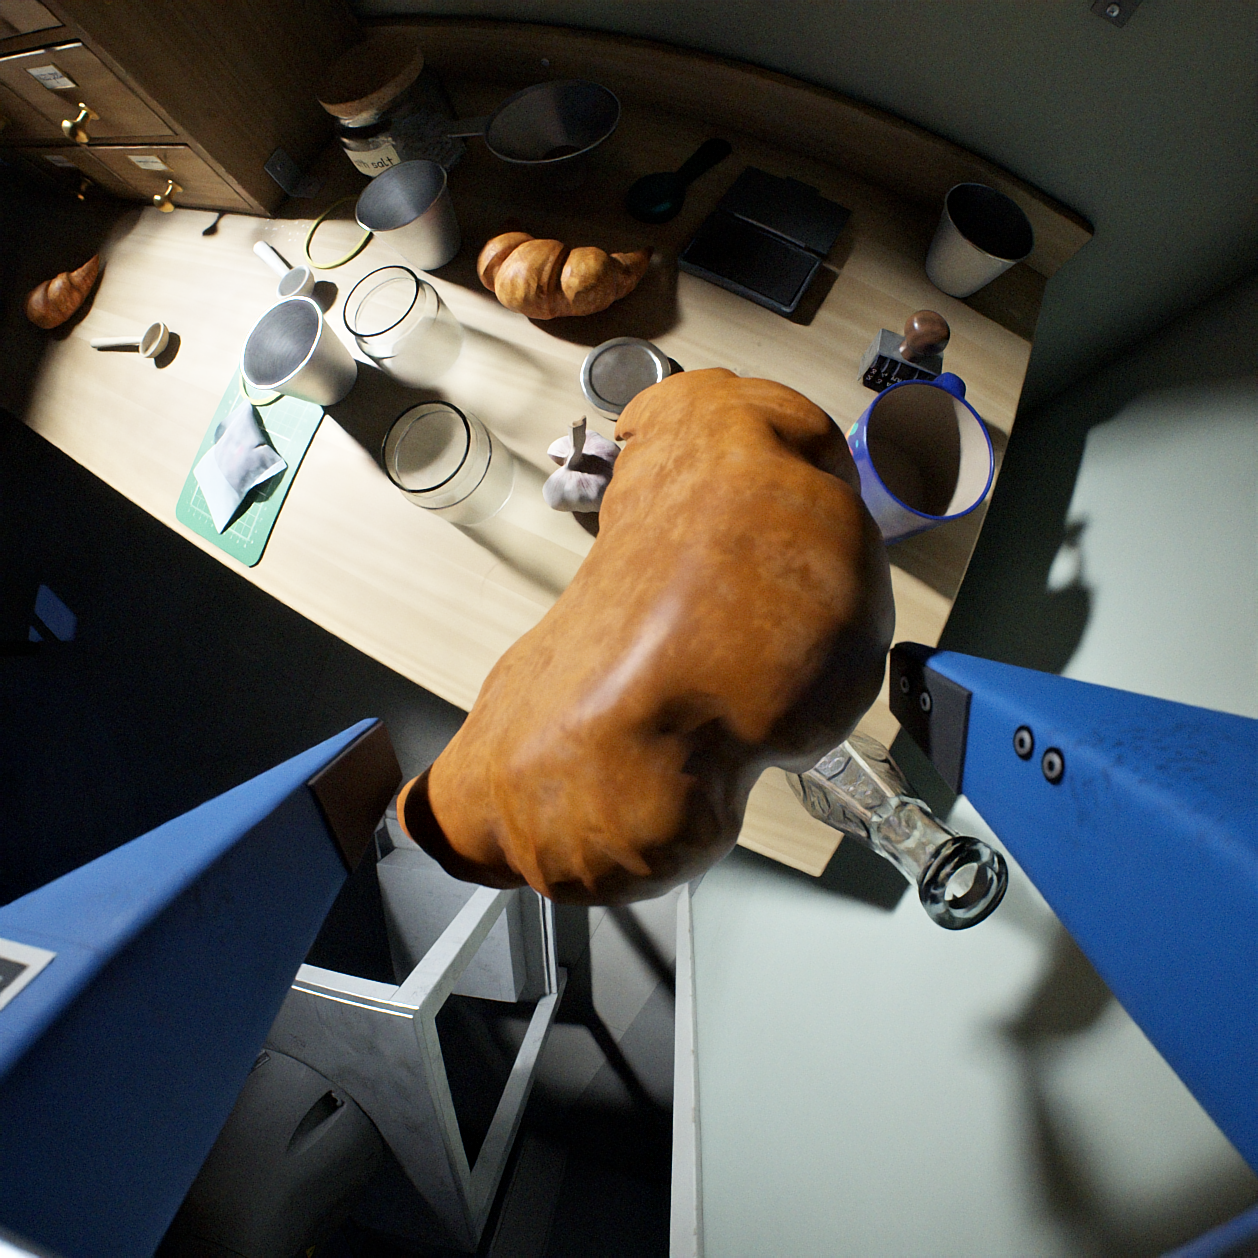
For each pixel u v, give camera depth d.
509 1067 1.273
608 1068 1.252
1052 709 0.058
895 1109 0.277
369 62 0.273
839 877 0.578
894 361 0.323
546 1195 1.044
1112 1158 0.132
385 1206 0.471
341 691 1.295
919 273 0.361
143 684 1.356
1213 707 0.203
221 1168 0.317
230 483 0.385
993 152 0.280
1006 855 0.333
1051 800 0.053
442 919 1.020
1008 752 0.063
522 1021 1.268
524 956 1.106
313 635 1.301
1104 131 0.211
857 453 0.283
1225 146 0.166
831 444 0.099
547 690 0.085
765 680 0.073
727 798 0.083
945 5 0.192
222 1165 0.320
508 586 0.386
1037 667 0.397
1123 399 0.368
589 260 0.333
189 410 0.410
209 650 1.331
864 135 0.316
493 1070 1.276
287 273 0.379
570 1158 1.243
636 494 0.101
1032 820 0.057
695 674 0.075
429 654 0.390
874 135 0.311
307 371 0.325
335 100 0.275
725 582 0.076
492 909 0.743
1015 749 0.061
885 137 0.308
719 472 0.086
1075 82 0.193
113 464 0.419
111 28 0.172
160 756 1.352
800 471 0.085
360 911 1.299
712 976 0.772
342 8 0.299
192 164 0.315
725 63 0.302
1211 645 0.218
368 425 0.394
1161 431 0.307
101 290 0.426
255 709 1.318
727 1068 0.541
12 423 1.439
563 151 0.365
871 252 0.364
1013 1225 0.147
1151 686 0.258
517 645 0.101
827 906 0.566
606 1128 1.254
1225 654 0.205
